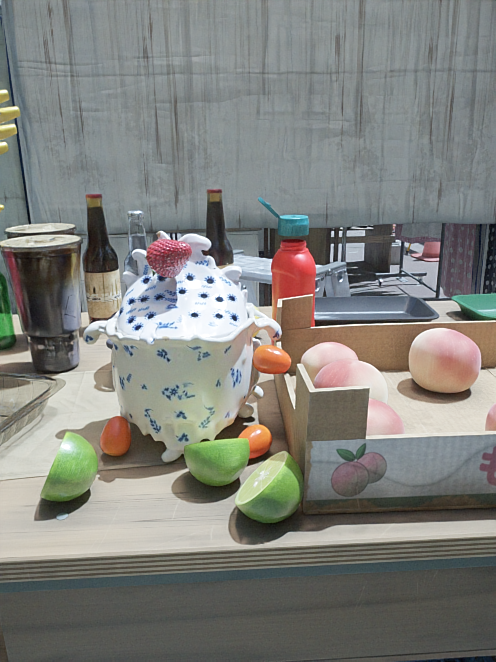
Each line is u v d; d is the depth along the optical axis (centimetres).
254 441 55.0
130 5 234.7
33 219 274.4
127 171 255.0
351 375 57.4
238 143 253.3
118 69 241.3
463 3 240.5
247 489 46.7
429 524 46.1
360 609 53.0
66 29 236.4
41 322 75.2
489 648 55.4
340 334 73.8
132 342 53.0
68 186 255.7
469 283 310.3
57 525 46.9
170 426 55.1
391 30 242.9
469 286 310.4
